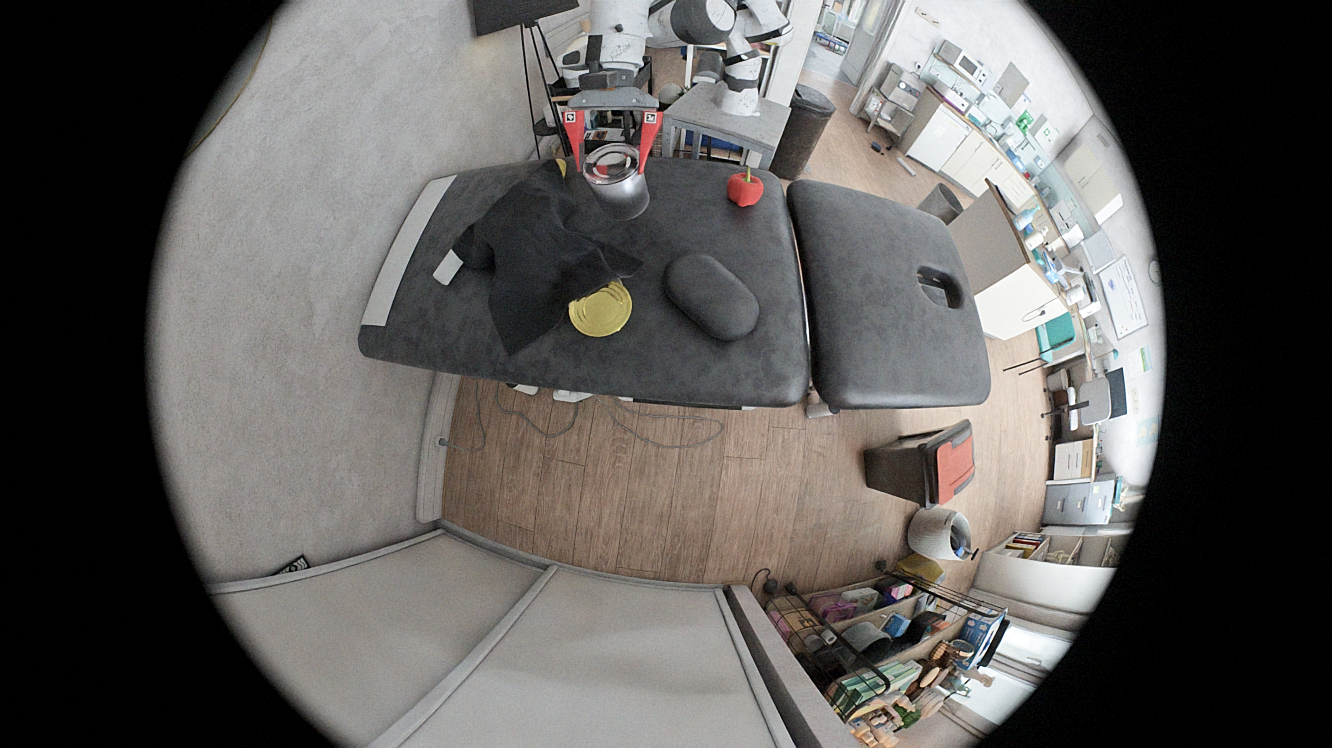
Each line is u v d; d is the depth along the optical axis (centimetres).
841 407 51.5
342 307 54.9
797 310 54.7
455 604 53.8
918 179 180.6
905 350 49.3
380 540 63.5
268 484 21.5
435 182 68.0
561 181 59.1
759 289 54.9
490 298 53.2
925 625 43.1
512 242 44.2
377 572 46.6
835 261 57.3
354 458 59.8
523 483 110.1
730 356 51.3
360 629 20.7
